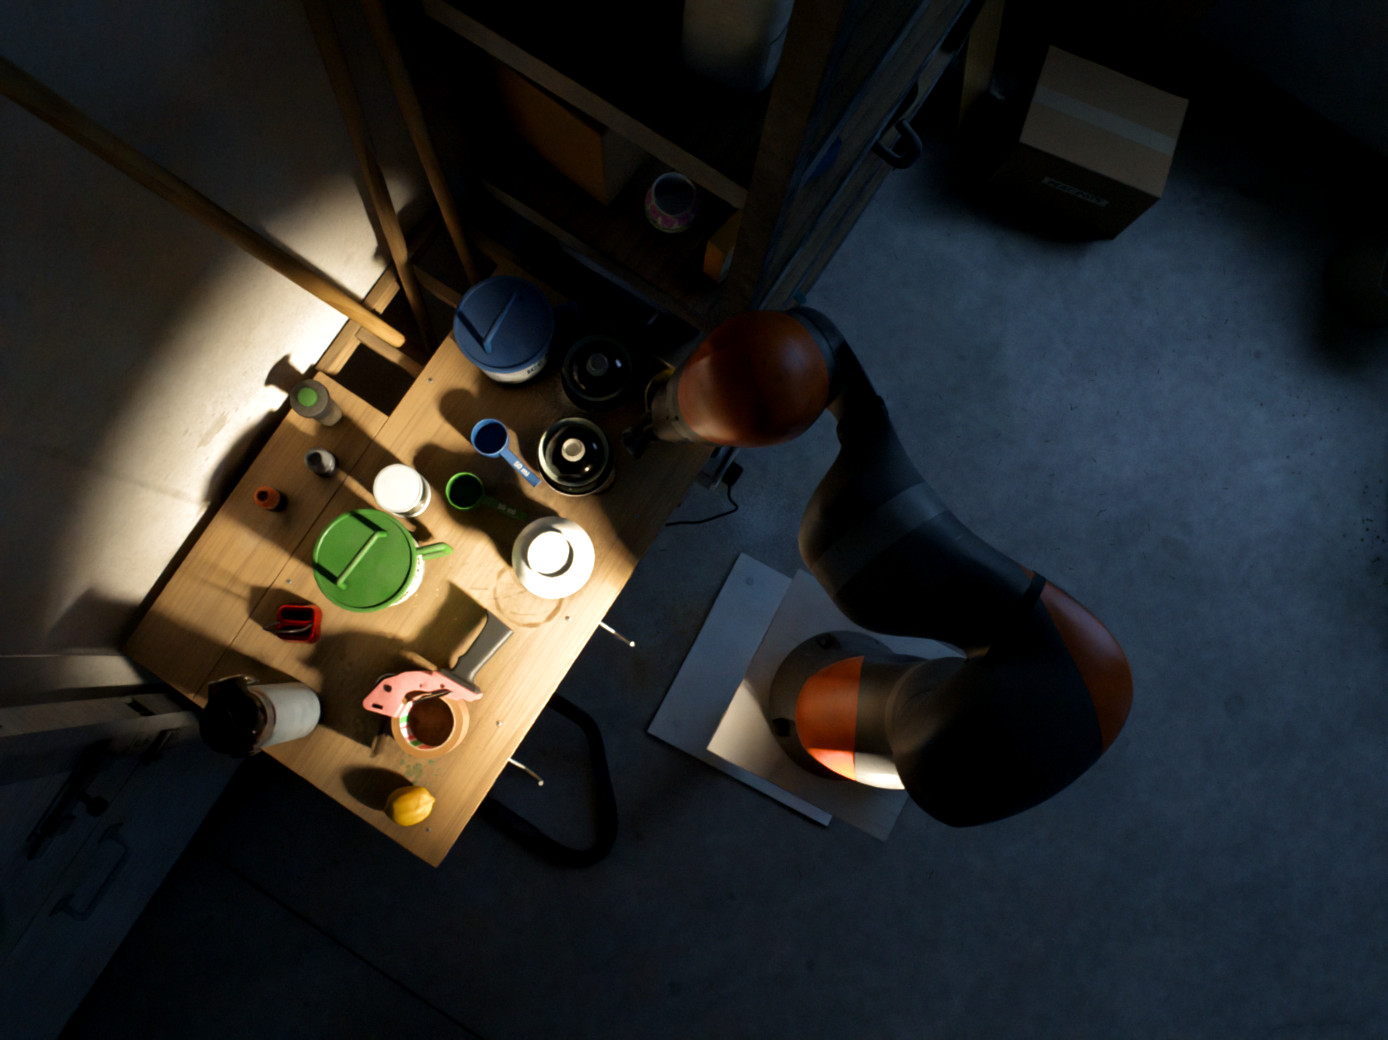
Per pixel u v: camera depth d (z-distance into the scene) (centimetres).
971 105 247.7
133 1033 217.0
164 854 207.6
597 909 226.0
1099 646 85.8
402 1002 221.2
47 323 94.6
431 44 111.4
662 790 230.0
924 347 246.0
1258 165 257.3
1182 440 246.9
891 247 248.6
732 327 93.5
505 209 186.2
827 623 167.5
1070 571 241.3
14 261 86.1
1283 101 252.5
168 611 145.2
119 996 217.8
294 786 225.6
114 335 105.0
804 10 69.4
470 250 158.5
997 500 242.4
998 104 255.0
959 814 84.4
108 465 118.1
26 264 87.6
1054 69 229.9
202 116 97.3
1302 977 232.6
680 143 100.1
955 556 87.4
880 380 244.4
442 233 167.1
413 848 143.2
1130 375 248.1
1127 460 245.4
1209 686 239.8
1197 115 258.0
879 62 102.2
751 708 165.1
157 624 144.9
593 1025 222.9
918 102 196.8
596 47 100.8
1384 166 250.8
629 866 227.5
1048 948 230.3
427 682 140.1
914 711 91.6
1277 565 244.4
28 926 162.1
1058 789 84.7
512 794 228.1
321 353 152.9
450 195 141.4
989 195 251.8
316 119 115.2
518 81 126.0
